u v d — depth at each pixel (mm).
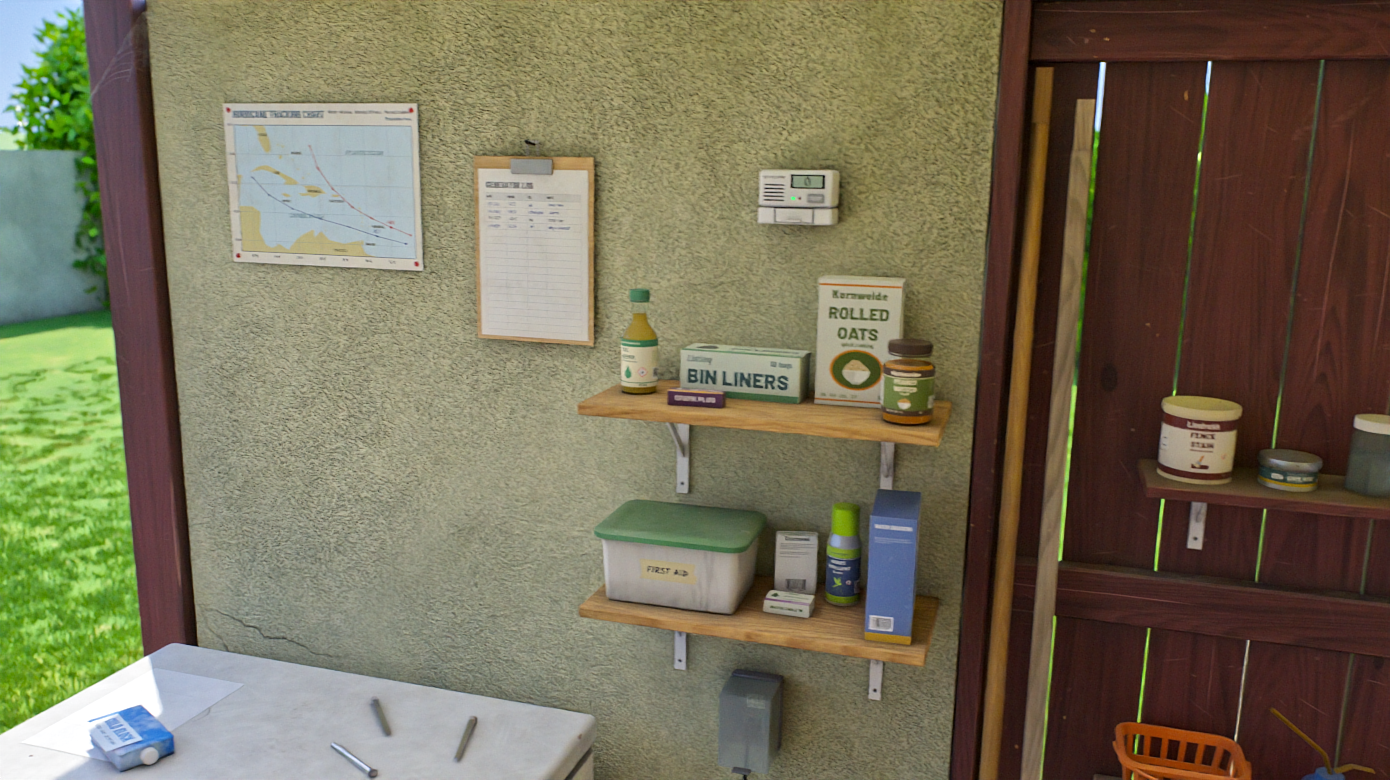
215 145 2098
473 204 1959
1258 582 1772
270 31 2016
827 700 1940
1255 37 1592
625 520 1819
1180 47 1623
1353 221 1633
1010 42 1643
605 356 1940
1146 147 1697
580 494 2009
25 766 1770
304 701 1999
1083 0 1652
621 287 1906
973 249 1717
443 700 2012
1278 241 1668
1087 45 1659
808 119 1755
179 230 2159
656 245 1874
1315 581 1745
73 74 12691
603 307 1922
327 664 2254
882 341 1685
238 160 2082
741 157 1799
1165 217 1708
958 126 1690
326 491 2173
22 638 4155
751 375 1740
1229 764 1754
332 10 1968
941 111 1693
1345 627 1708
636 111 1840
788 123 1766
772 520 1905
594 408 1697
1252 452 1736
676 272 1871
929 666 1872
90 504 5802
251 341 2158
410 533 2134
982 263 1719
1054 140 1734
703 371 1764
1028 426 1831
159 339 2199
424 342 2044
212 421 2225
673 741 2051
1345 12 1553
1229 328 1711
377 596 2186
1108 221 1733
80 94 12775
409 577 2155
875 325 1683
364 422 2118
